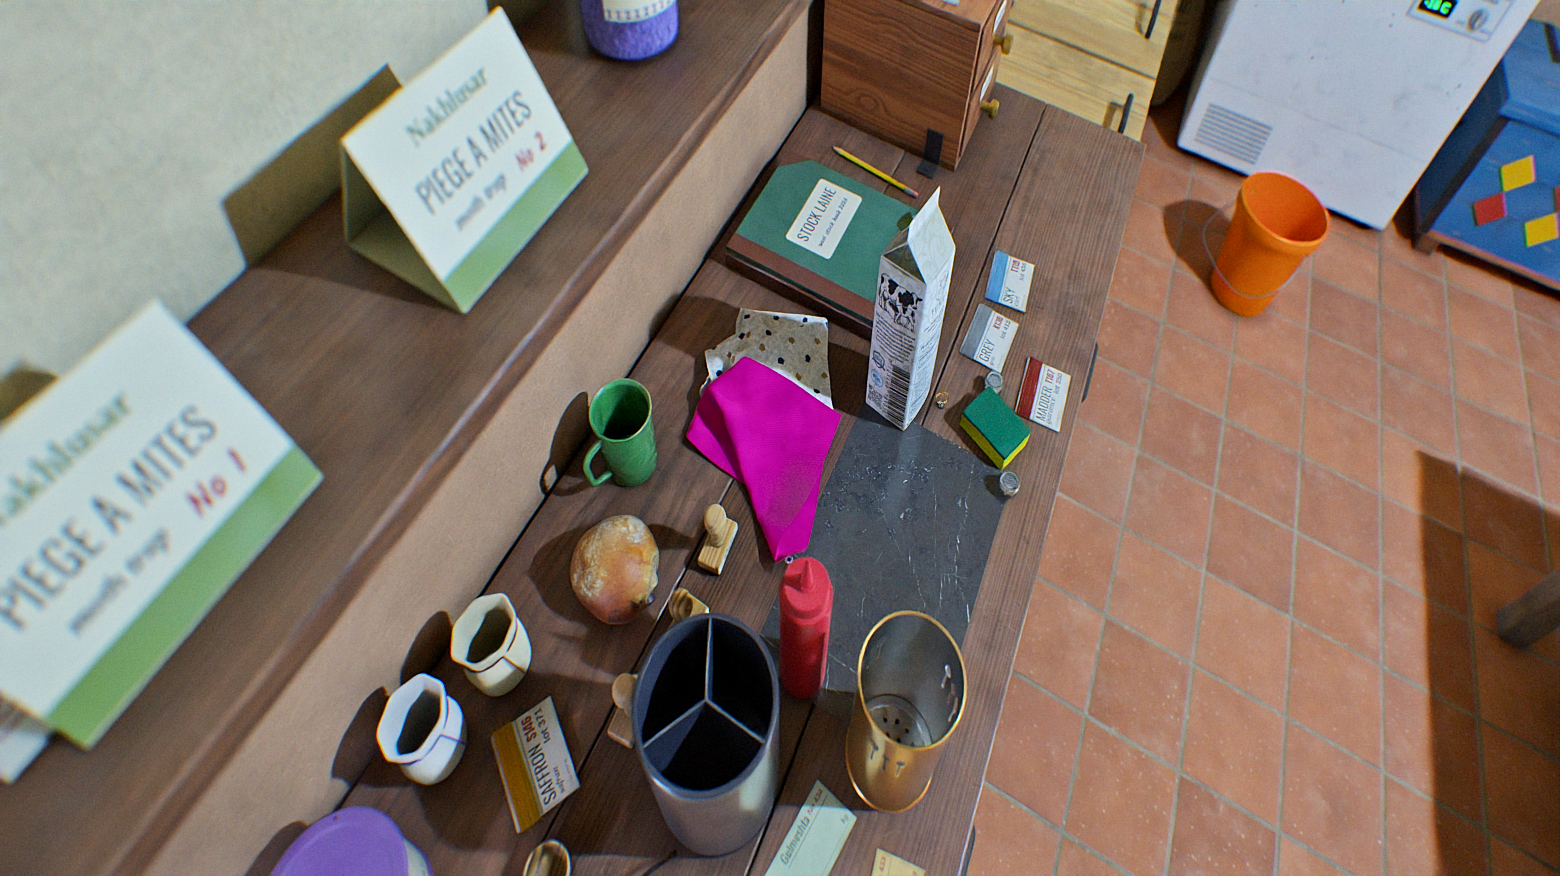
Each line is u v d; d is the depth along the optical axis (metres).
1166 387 2.137
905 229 0.831
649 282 0.995
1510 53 2.261
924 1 1.110
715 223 1.129
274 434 0.395
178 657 0.361
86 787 0.331
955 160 1.245
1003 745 1.603
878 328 0.904
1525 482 2.061
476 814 0.726
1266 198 2.257
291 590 0.382
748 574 0.871
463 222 0.477
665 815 0.676
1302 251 2.072
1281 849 1.540
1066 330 1.100
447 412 0.442
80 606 0.335
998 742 1.605
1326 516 1.956
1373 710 1.703
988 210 1.220
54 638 0.329
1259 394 2.149
